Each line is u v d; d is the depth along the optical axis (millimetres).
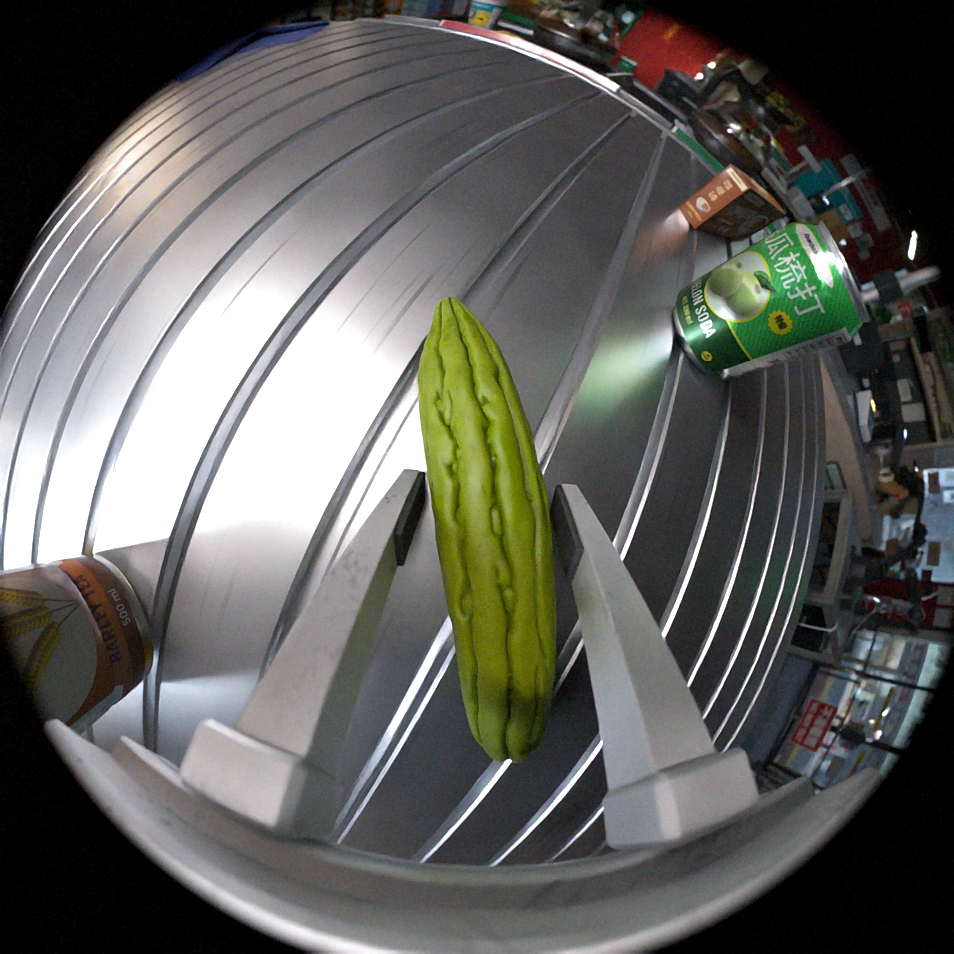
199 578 87
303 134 103
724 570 162
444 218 122
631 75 300
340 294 108
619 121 192
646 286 155
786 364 222
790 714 2098
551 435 135
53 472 58
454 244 122
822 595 604
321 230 105
